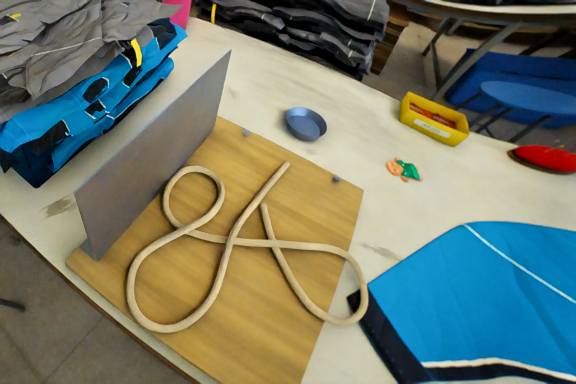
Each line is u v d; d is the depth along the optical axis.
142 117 0.734
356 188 0.559
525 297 0.416
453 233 0.489
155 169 0.486
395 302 0.407
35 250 0.499
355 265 0.440
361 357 0.361
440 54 2.468
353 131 0.702
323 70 0.895
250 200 0.549
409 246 0.478
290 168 0.600
